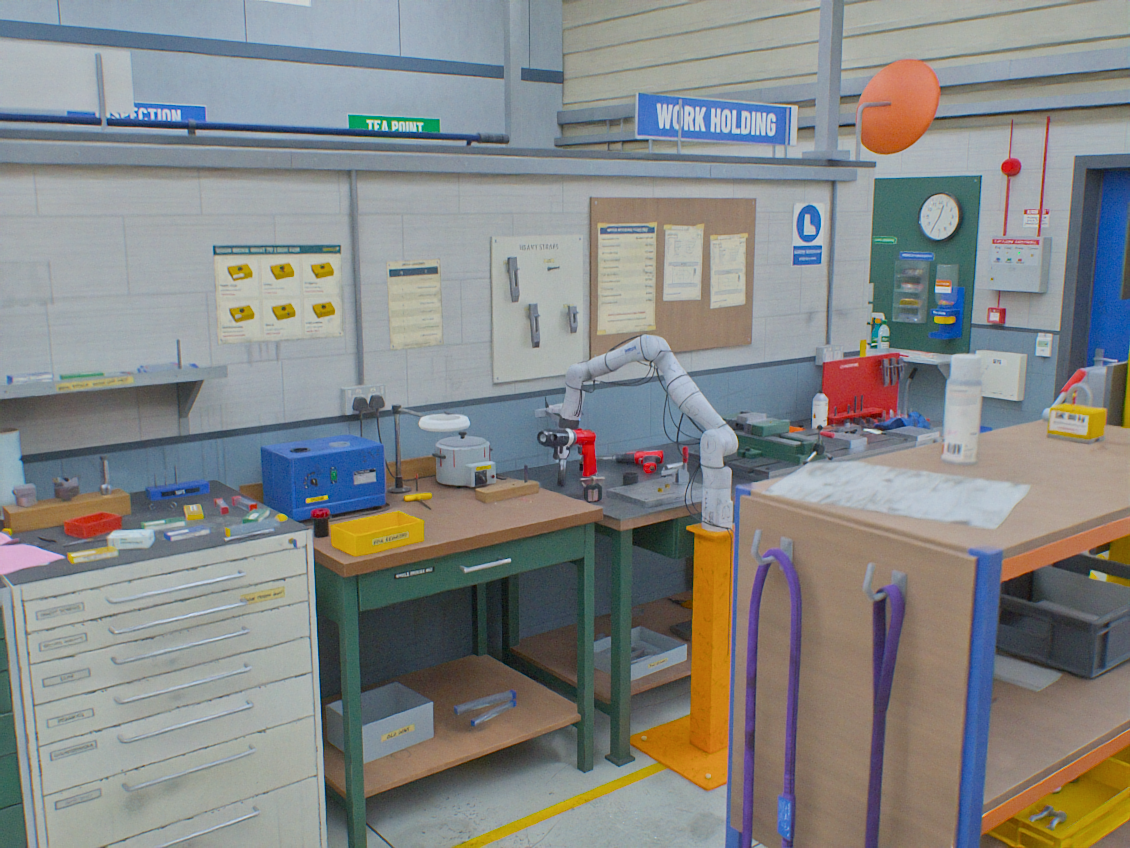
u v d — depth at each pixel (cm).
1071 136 589.6
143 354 321.5
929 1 649.1
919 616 164.4
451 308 383.6
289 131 342.2
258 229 336.9
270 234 339.5
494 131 887.9
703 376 464.9
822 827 185.0
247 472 346.7
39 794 255.1
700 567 363.8
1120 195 590.0
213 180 326.2
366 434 370.6
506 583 408.1
